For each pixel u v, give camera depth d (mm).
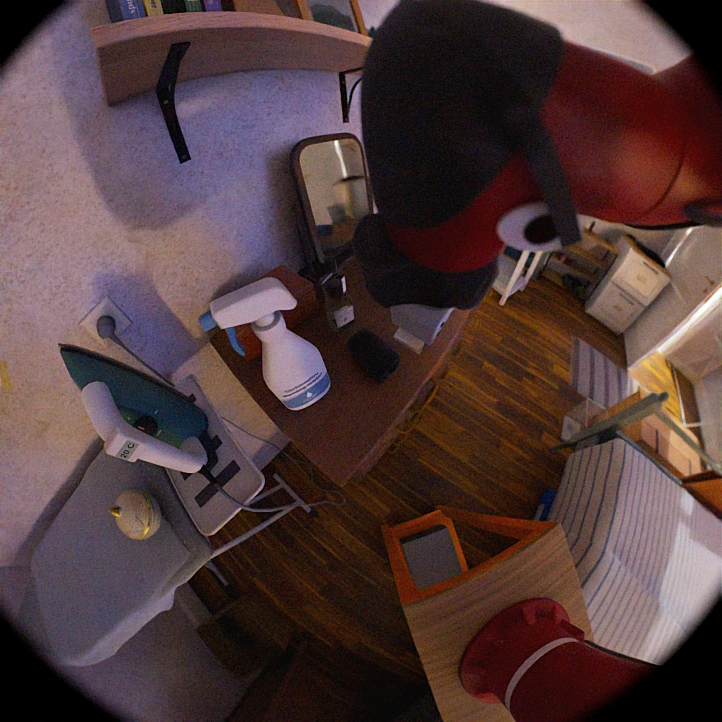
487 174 53
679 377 842
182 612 382
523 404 1123
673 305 633
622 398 959
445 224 85
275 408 357
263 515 882
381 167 74
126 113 117
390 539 566
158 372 405
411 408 429
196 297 416
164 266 324
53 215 110
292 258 581
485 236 85
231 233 406
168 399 265
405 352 406
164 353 403
